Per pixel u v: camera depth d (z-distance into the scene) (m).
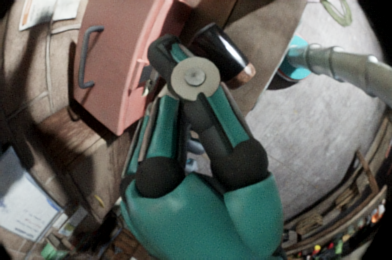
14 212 0.157
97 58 0.233
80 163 0.307
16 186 0.203
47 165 0.402
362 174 0.586
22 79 0.173
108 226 1.487
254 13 0.198
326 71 0.299
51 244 0.355
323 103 0.818
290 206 1.512
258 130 1.221
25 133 0.250
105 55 0.223
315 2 0.374
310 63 0.409
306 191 1.291
